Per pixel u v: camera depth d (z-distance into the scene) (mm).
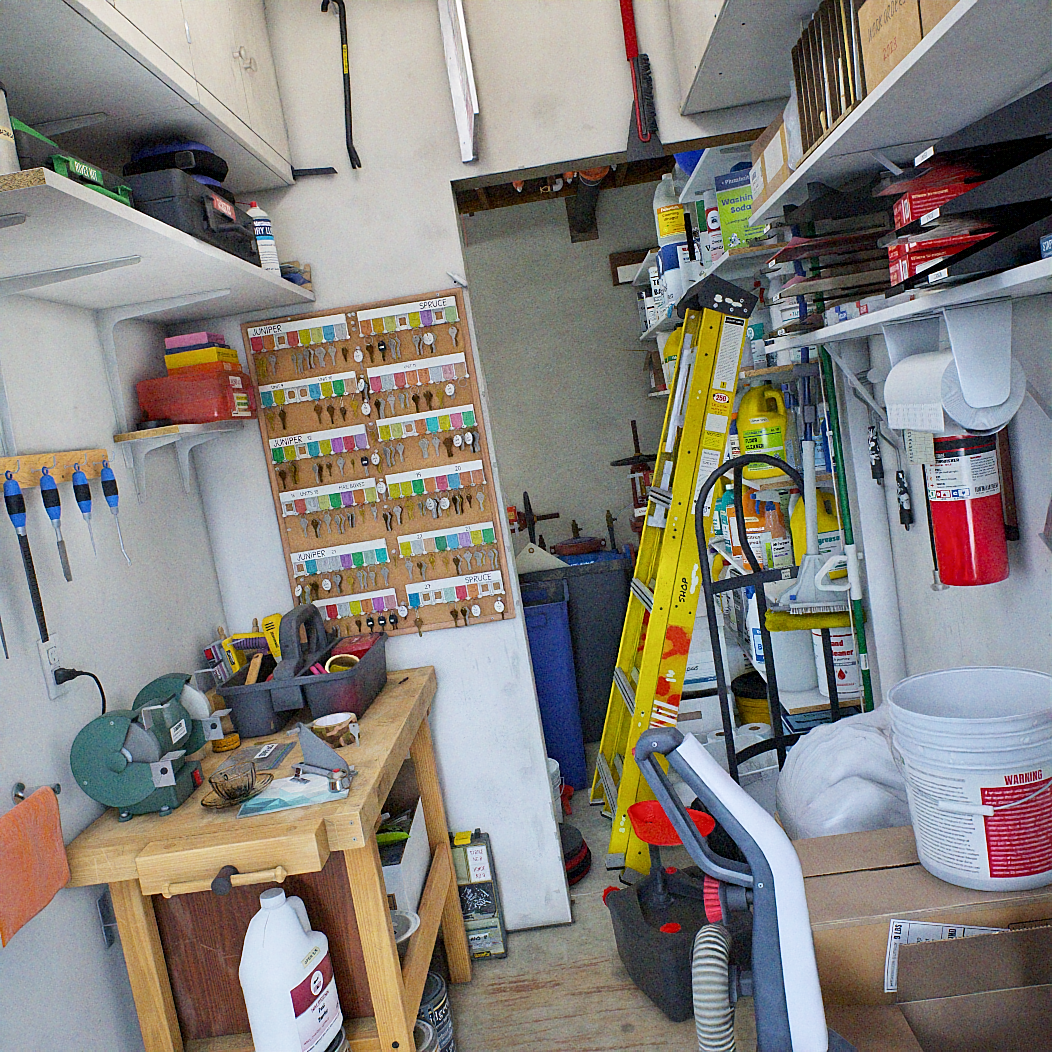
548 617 3807
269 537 2792
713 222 3163
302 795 1899
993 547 1887
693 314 3266
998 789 1676
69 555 2025
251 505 2783
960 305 1480
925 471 1951
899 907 1718
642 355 6168
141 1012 1941
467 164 2651
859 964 1716
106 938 1934
